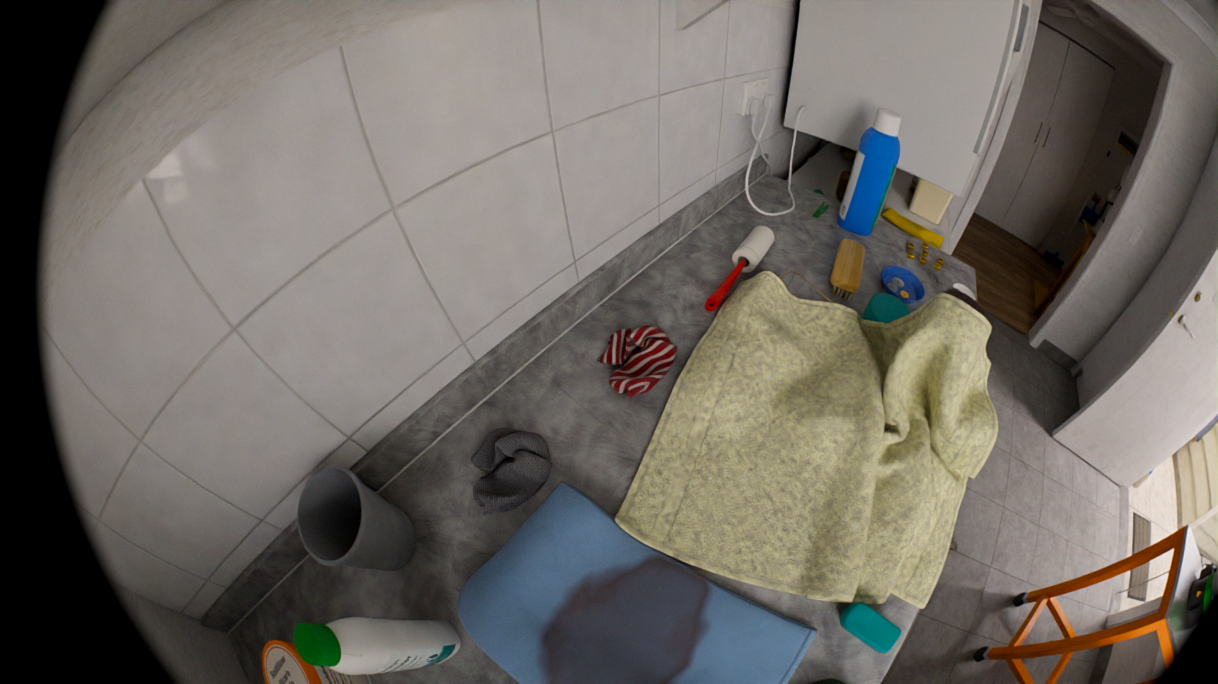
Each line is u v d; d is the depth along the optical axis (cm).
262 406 19.1
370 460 31.8
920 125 64.3
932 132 63.2
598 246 55.1
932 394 38.7
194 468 10.6
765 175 95.6
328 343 25.1
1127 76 80.7
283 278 19.3
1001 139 121.8
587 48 35.6
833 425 39.9
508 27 27.0
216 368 14.1
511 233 40.4
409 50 20.9
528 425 43.8
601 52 37.5
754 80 68.6
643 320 57.5
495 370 45.9
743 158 83.4
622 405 46.6
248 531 16.0
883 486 34.5
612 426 44.4
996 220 262.4
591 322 57.0
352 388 28.8
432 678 17.9
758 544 32.9
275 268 18.4
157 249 7.2
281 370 20.8
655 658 22.7
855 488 34.8
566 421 44.6
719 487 38.1
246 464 17.1
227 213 13.0
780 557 31.6
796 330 55.3
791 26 72.2
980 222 263.7
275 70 12.3
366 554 21.4
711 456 41.0
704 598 28.0
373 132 22.1
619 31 37.6
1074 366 133.4
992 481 103.0
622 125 46.8
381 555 23.5
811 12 64.4
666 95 50.8
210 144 9.7
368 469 31.8
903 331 46.9
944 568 82.2
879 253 71.5
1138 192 65.6
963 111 55.2
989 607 62.8
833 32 64.5
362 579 24.4
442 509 34.1
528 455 38.4
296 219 19.0
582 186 46.5
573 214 47.6
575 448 41.9
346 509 27.2
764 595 28.8
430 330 35.9
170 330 9.2
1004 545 80.1
